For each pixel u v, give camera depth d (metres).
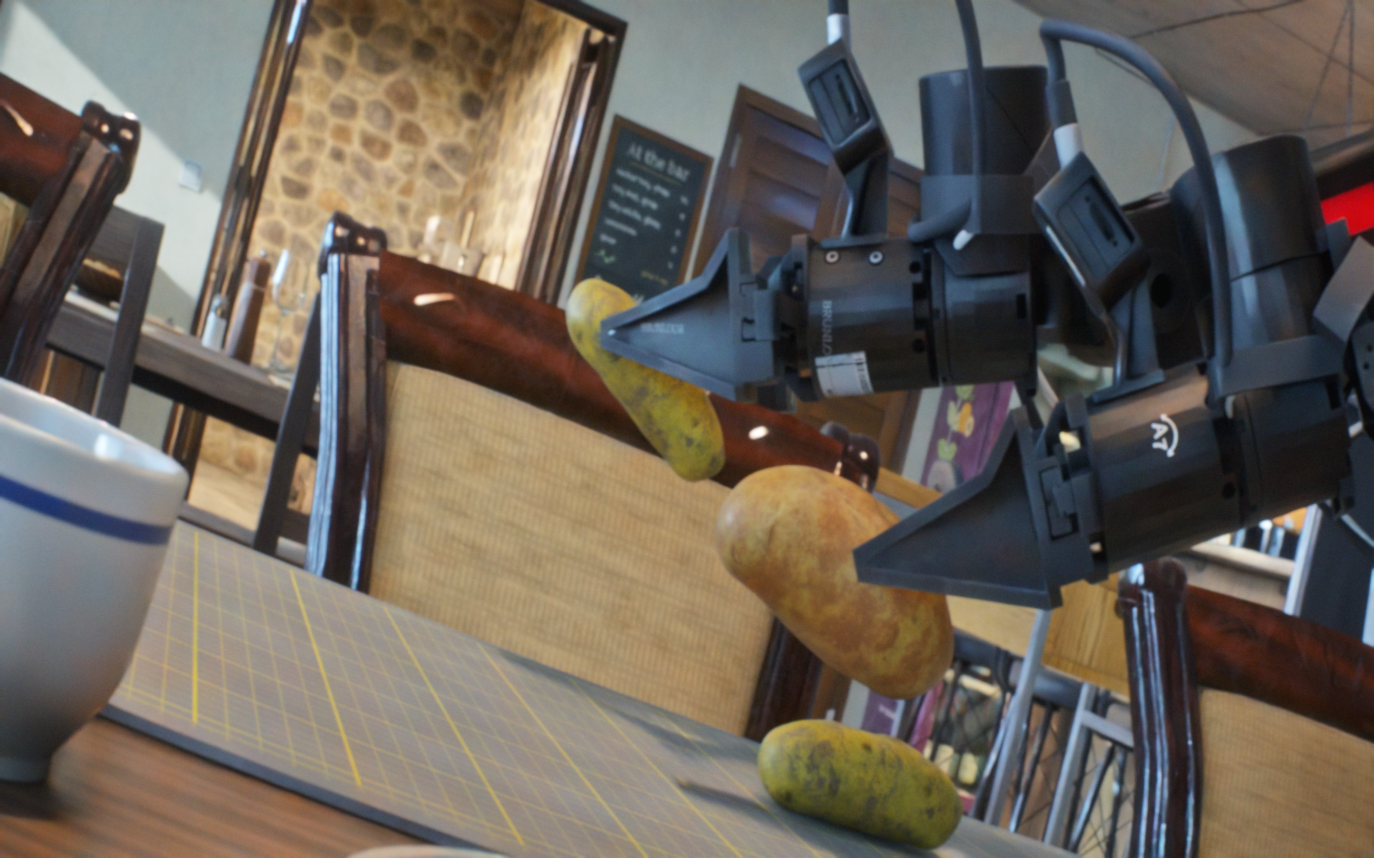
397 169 12.129
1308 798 1.471
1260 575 5.123
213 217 7.184
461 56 12.212
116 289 3.563
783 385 0.955
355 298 1.360
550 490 1.386
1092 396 0.757
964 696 7.723
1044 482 0.703
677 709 1.404
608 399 1.433
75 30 7.005
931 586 0.734
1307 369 0.725
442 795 0.568
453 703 0.744
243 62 7.192
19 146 1.233
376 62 12.056
